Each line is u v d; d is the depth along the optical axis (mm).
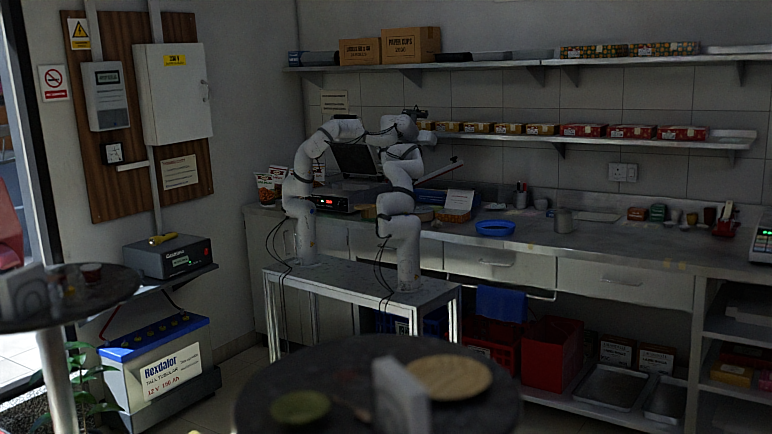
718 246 2661
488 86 3454
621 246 2717
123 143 3140
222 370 3736
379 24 3743
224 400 3408
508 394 1371
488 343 3173
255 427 1291
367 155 3565
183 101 3265
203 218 3611
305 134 4228
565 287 2782
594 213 3220
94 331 3135
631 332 3328
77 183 2989
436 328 3703
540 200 3351
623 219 3122
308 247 3116
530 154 3409
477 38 3433
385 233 2695
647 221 3070
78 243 3023
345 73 3943
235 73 3694
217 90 3601
